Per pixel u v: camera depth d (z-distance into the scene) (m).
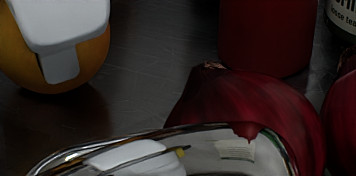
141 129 0.502
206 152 0.280
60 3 0.390
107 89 0.530
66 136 0.496
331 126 0.429
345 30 0.536
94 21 0.400
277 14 0.511
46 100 0.521
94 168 0.290
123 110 0.515
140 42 0.569
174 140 0.291
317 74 0.546
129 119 0.509
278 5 0.508
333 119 0.428
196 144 0.285
